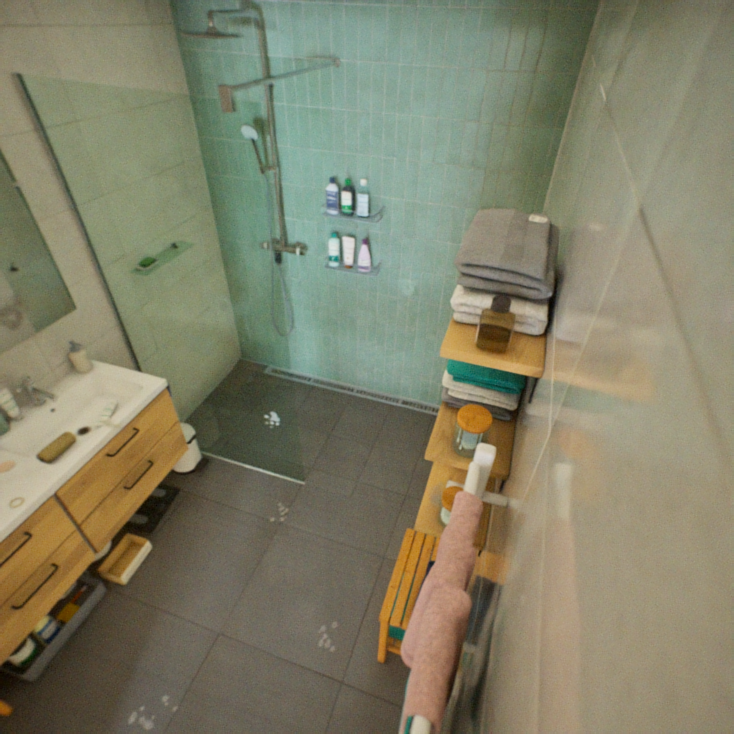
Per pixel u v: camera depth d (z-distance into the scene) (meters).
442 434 1.101
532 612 0.465
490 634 0.722
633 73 0.628
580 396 0.476
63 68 1.860
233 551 2.399
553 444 0.564
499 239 0.900
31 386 1.934
